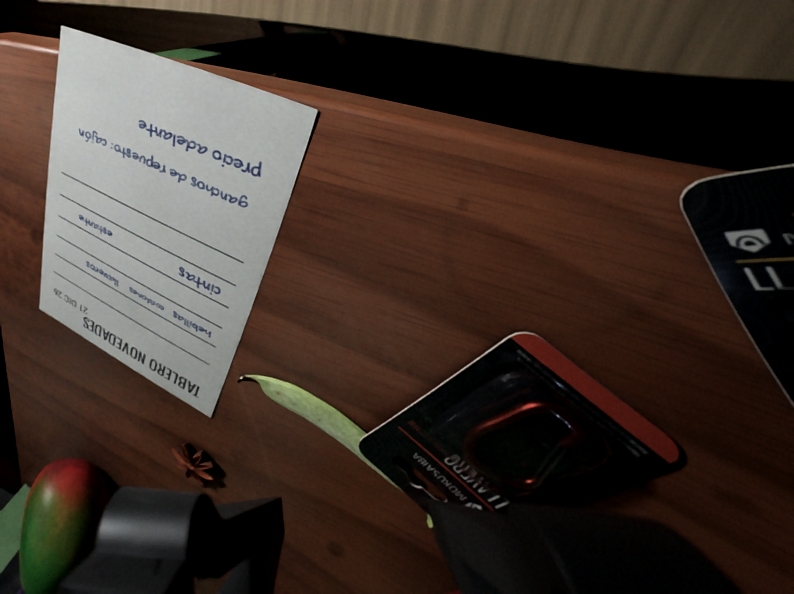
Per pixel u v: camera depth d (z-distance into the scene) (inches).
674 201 5.54
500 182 6.49
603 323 6.28
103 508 12.80
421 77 26.95
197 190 9.17
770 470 5.95
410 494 8.35
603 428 6.56
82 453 14.32
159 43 45.72
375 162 7.36
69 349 12.86
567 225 6.18
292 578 11.12
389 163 7.25
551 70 30.45
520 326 6.85
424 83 26.96
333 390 8.92
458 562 4.09
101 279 11.28
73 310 12.20
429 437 7.90
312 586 10.84
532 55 10.99
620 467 6.62
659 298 5.89
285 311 8.97
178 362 10.79
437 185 6.96
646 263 5.85
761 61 9.21
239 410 10.32
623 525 2.62
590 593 2.41
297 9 13.68
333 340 8.61
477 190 6.68
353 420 8.88
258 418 10.11
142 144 9.52
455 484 7.88
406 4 12.16
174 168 9.29
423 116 7.16
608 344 6.32
